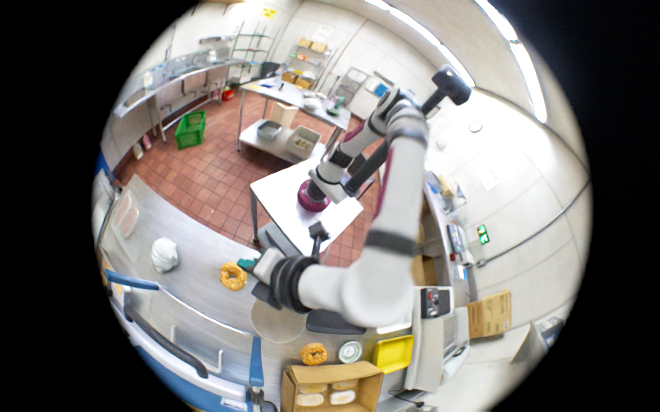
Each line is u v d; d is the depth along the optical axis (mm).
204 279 263
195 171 1045
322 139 2553
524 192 733
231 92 1710
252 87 874
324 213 688
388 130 155
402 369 359
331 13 1311
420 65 2351
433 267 1538
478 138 1514
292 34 1856
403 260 94
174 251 205
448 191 1743
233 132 1568
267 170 1607
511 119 831
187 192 916
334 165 502
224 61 1030
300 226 591
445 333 473
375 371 252
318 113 1123
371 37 1947
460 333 498
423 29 870
